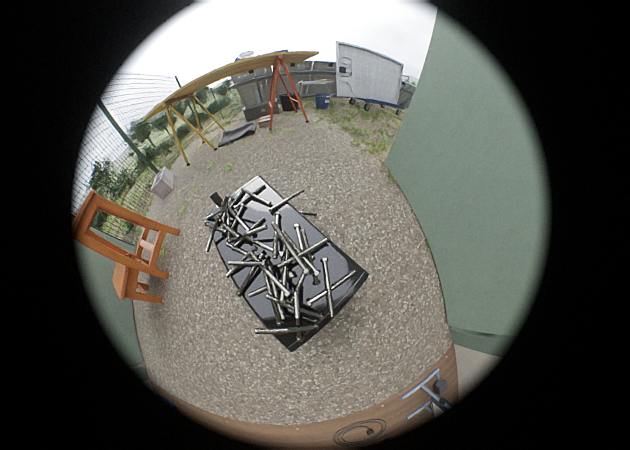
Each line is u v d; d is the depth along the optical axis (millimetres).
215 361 191
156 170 862
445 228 350
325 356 262
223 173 799
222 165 864
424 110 303
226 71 516
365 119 1371
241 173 775
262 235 311
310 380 196
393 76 1154
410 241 486
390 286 393
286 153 865
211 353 212
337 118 1327
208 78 473
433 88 197
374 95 1508
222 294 384
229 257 277
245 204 366
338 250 287
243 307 365
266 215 343
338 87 1320
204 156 1032
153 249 319
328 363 243
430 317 275
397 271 422
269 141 1002
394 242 492
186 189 753
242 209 347
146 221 291
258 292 224
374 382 157
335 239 517
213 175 802
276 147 927
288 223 328
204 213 608
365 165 773
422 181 463
